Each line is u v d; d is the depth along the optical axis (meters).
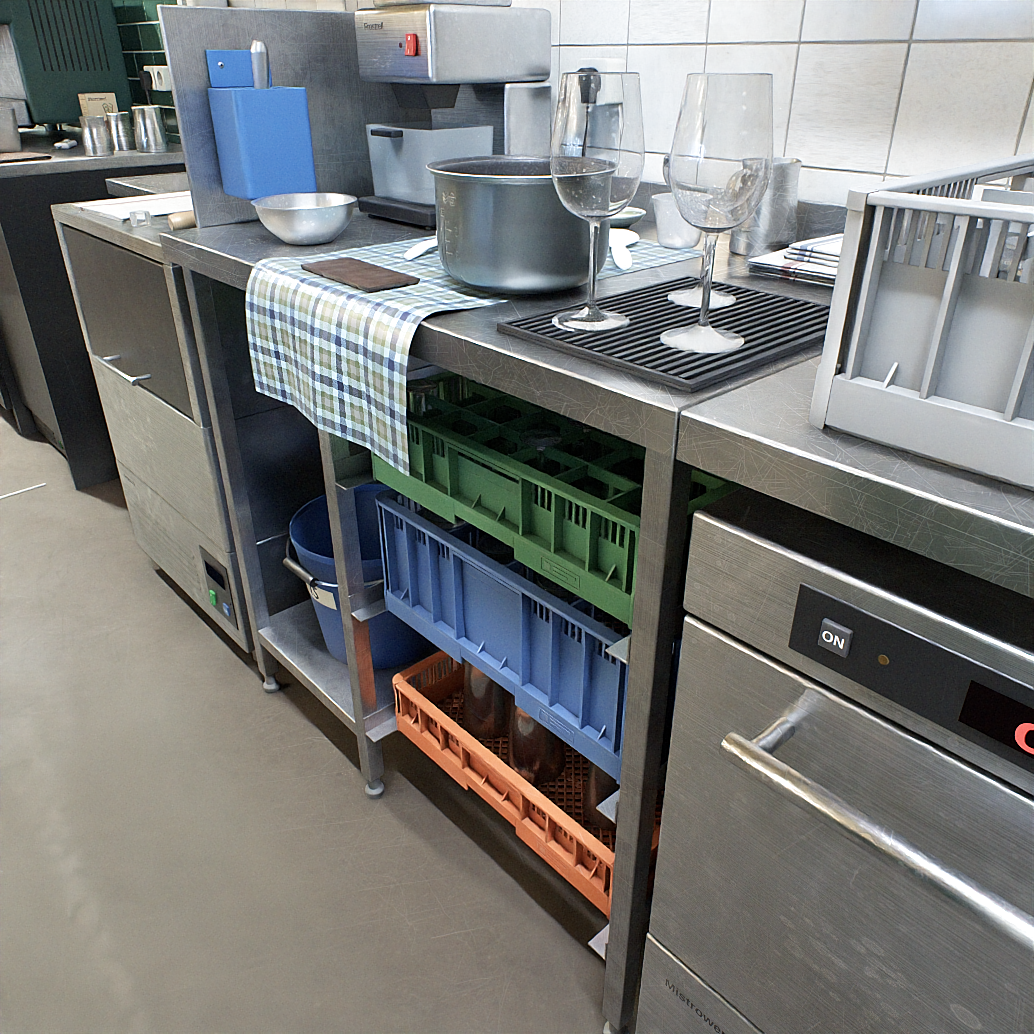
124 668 1.774
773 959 0.767
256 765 1.530
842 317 0.565
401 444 0.905
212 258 1.168
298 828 1.405
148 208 1.639
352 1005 1.143
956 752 0.558
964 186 0.634
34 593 2.023
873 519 0.544
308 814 1.431
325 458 1.155
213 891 1.300
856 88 1.072
